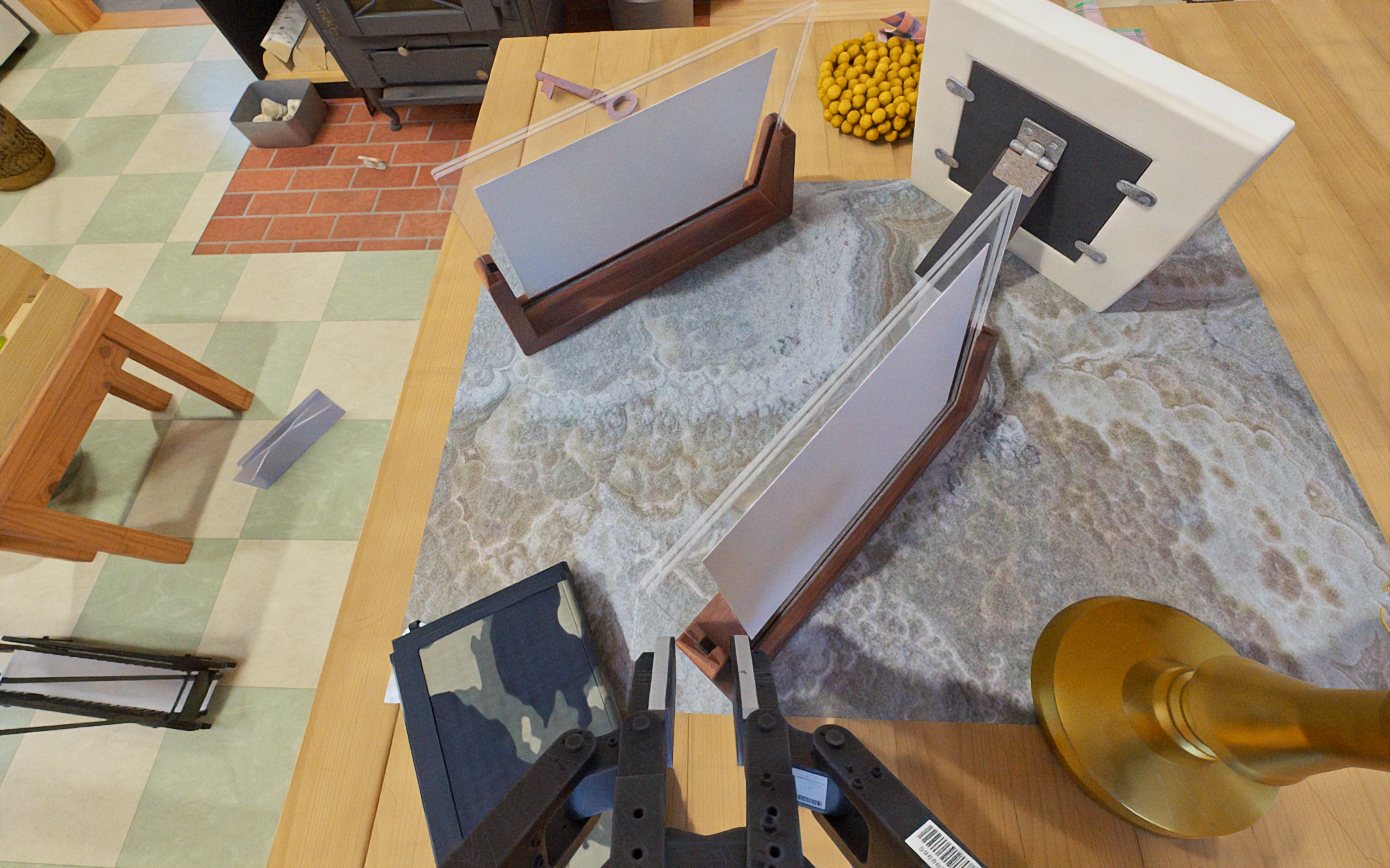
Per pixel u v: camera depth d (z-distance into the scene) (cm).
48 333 96.3
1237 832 20.4
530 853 12.7
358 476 128.5
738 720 16.1
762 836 11.7
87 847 100.1
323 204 168.3
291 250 161.1
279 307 151.8
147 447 135.3
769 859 11.2
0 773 106.2
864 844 13.9
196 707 103.8
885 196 34.7
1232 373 28.1
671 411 29.1
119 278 160.1
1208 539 24.7
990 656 23.3
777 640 23.1
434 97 160.2
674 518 26.6
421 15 143.4
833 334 30.6
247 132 175.2
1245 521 25.0
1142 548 24.7
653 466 27.9
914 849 11.8
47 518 96.9
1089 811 21.0
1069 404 27.9
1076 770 20.9
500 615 23.2
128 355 113.4
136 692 108.4
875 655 23.5
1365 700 13.9
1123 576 24.3
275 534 123.6
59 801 103.5
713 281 32.6
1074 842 20.6
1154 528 25.1
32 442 93.4
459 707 21.9
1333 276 30.4
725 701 23.1
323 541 122.2
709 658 18.4
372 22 145.3
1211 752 18.4
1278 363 28.2
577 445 28.6
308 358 143.8
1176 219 21.6
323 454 131.5
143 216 170.8
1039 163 24.4
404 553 26.9
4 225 172.9
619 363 30.6
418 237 160.2
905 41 37.5
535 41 44.3
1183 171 19.9
